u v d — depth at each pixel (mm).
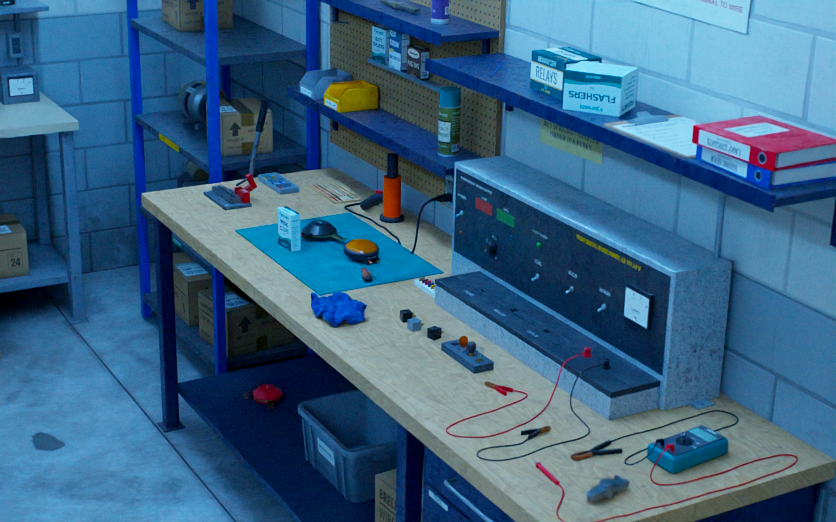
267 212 4828
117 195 6724
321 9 5258
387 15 4339
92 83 6497
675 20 3510
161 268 5053
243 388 5243
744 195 2960
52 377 5671
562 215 3716
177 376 5219
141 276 6197
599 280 3605
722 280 3420
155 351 5932
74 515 4678
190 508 4737
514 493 3063
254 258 4401
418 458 3563
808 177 2993
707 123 3125
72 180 5996
